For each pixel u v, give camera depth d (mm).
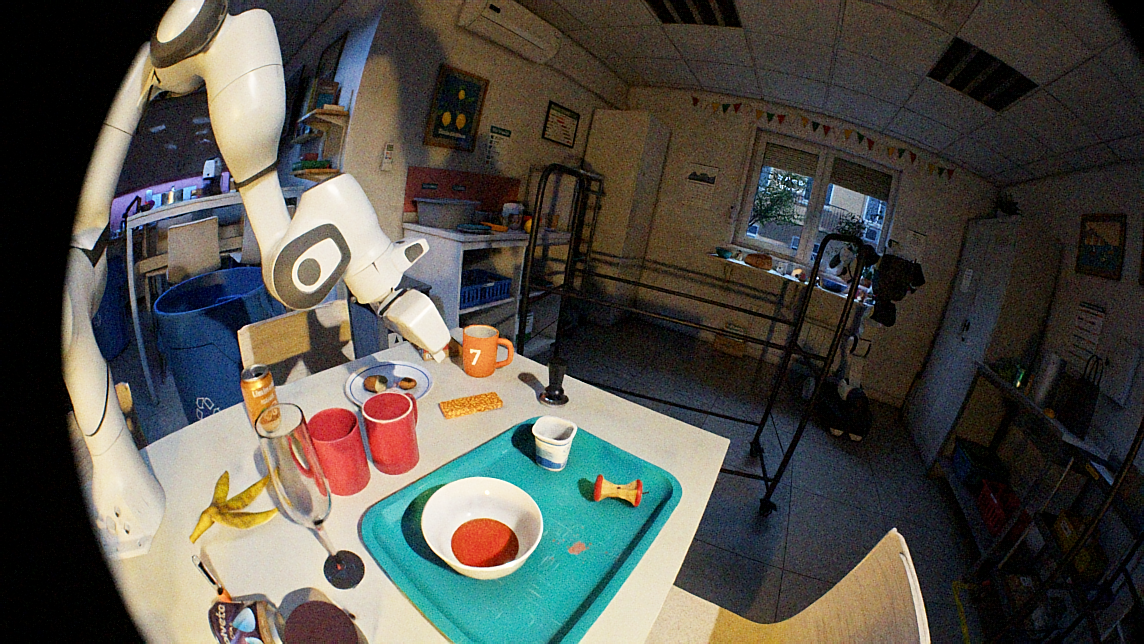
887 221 2850
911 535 1412
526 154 2485
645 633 317
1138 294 457
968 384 1831
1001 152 1562
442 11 1261
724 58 2235
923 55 1150
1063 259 1216
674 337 3678
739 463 1889
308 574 231
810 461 2008
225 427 325
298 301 291
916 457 2212
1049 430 865
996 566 889
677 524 492
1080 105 464
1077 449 642
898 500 1702
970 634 736
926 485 1865
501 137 2183
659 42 2187
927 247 2660
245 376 328
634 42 2254
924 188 2526
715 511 1509
